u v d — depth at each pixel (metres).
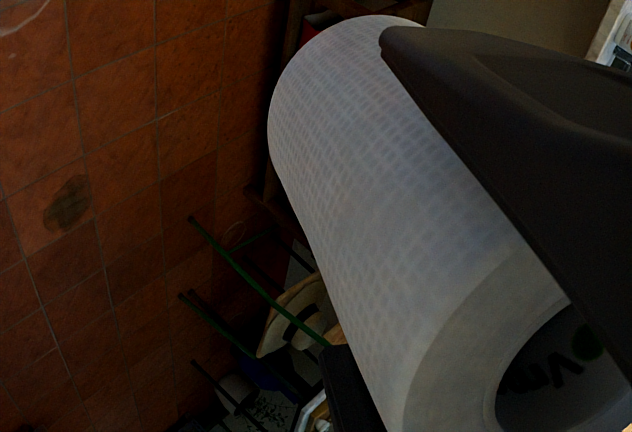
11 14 1.060
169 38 1.481
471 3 1.533
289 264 2.906
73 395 2.186
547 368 0.070
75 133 1.423
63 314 1.833
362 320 0.059
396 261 0.054
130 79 1.463
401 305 0.052
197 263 2.351
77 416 2.310
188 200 2.026
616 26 1.077
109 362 2.263
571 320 0.072
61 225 1.583
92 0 1.210
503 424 0.059
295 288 2.058
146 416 2.891
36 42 1.159
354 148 0.070
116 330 2.164
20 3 1.063
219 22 1.592
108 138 1.532
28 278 1.594
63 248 1.649
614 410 0.063
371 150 0.067
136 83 1.490
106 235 1.779
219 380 3.395
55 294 1.739
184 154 1.848
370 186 0.063
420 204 0.055
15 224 1.431
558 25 1.383
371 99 0.074
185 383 3.030
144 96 1.544
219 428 3.641
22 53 1.146
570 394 0.065
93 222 1.693
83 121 1.420
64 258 1.678
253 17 1.690
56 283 1.713
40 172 1.402
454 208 0.051
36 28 1.136
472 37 0.054
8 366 1.740
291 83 0.100
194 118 1.776
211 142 1.924
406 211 0.056
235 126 1.977
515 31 1.482
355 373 0.086
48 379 1.976
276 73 1.969
